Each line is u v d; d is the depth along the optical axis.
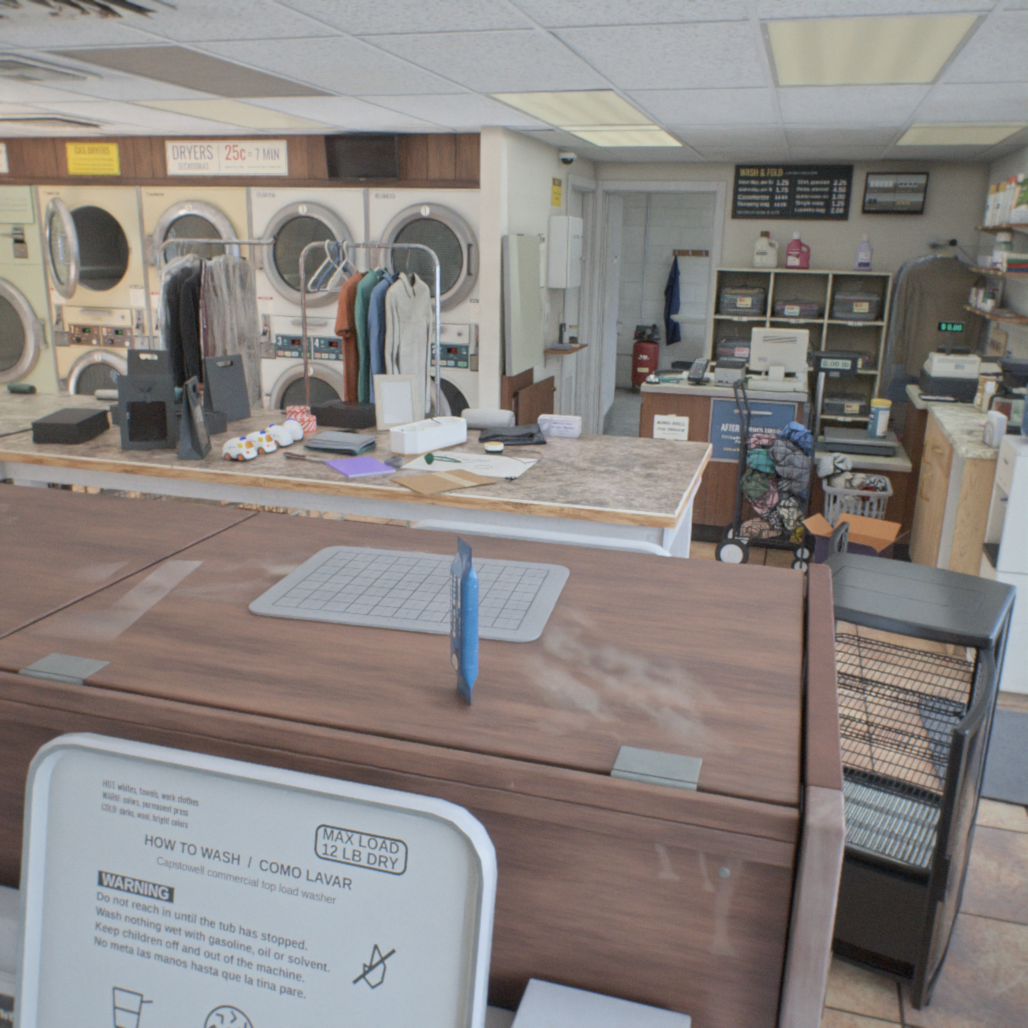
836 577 2.262
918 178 6.748
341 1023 0.685
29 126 5.429
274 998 0.699
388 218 5.854
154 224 6.316
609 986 0.745
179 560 1.109
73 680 0.806
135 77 3.823
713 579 1.084
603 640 0.913
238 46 3.164
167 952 0.723
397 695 0.795
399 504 3.210
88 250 6.965
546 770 0.688
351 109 4.678
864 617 2.051
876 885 2.173
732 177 7.238
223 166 6.068
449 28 2.823
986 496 3.883
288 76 3.745
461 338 5.907
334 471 3.260
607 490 3.089
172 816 0.717
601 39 2.940
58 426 3.562
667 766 0.693
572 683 0.823
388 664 0.852
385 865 0.671
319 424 4.033
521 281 5.646
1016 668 3.700
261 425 4.010
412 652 0.878
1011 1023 2.157
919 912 2.143
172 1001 0.723
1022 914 2.510
